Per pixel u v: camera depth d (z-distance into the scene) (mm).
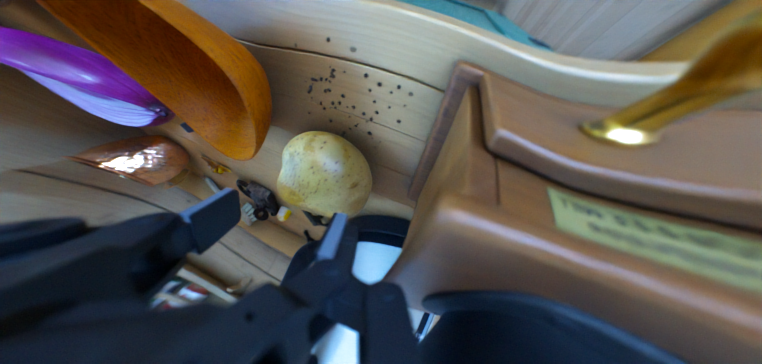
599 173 52
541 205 54
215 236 88
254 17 116
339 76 137
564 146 57
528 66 88
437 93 123
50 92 310
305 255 215
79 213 417
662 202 53
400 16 93
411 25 95
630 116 59
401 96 134
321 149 151
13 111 302
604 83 84
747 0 553
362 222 261
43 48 169
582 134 64
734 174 53
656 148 60
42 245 58
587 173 53
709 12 580
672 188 51
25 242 57
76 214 415
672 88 55
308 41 120
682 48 577
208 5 122
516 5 607
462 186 59
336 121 170
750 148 62
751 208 50
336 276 61
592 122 65
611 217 54
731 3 569
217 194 93
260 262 424
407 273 70
